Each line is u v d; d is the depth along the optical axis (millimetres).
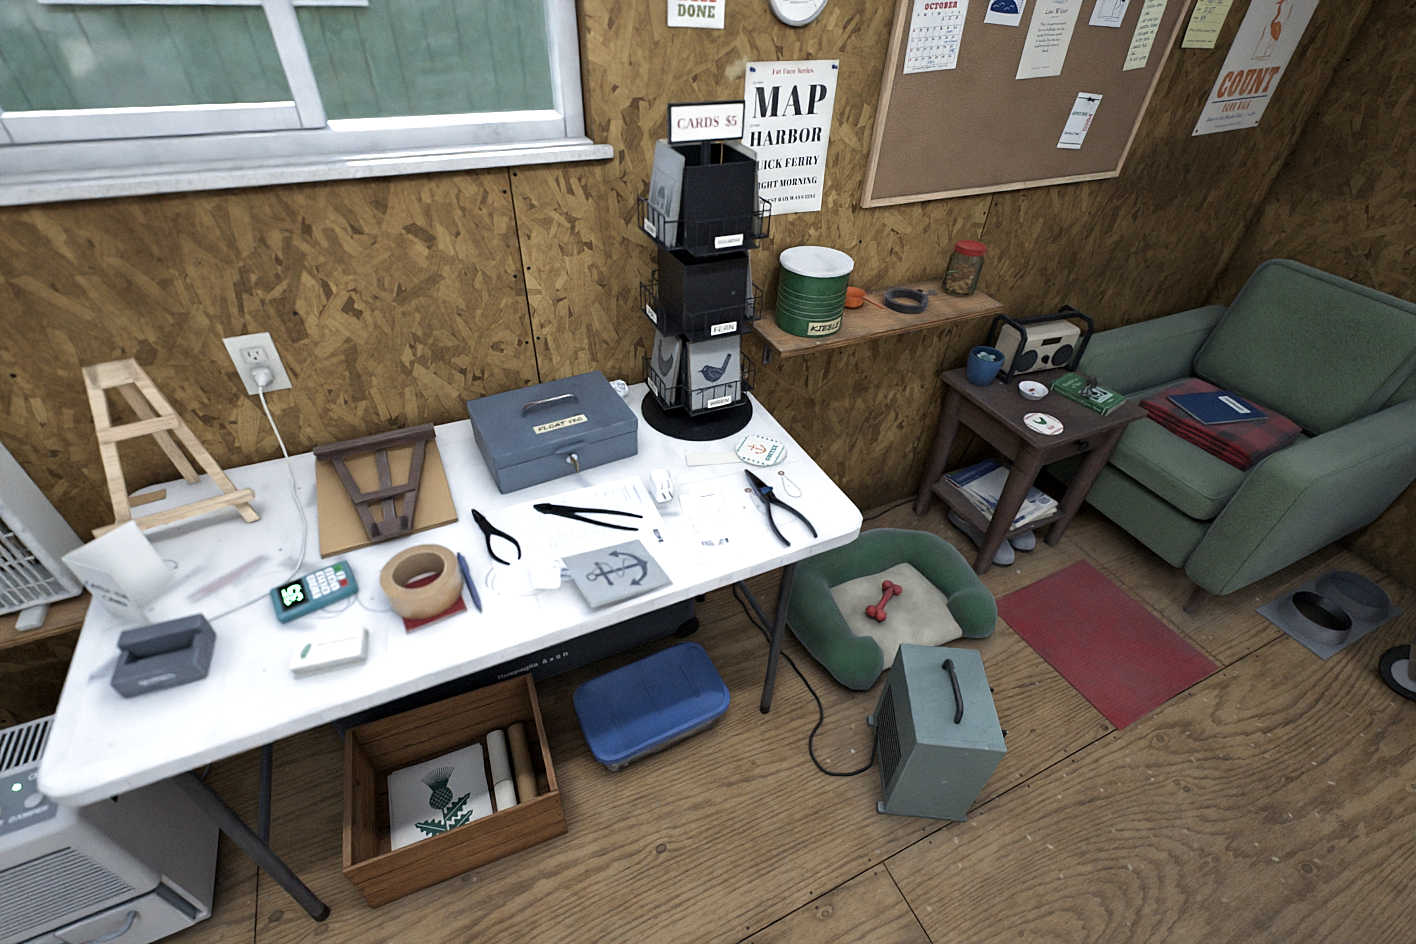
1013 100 1520
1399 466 1796
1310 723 1733
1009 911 1366
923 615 1863
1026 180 1687
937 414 2149
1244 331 2096
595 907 1341
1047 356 1927
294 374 1205
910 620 1849
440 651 942
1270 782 1604
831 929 1328
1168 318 2242
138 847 1119
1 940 1059
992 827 1495
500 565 1072
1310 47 1871
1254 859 1464
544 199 1212
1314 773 1626
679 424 1385
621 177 1249
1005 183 1662
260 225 1047
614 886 1372
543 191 1203
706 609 1945
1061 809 1533
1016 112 1545
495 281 1263
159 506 1147
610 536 1134
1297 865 1458
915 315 1587
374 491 1146
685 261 1295
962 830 1487
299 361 1195
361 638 927
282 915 1309
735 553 1114
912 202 1585
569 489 1225
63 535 1110
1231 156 2011
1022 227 1800
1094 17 1479
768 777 1563
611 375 1507
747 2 1162
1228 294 2390
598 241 1304
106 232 971
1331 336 1924
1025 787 1570
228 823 1018
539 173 1181
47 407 1069
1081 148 1703
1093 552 2196
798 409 1846
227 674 900
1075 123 1642
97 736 826
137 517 1124
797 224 1481
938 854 1446
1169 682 1807
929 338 1907
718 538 1141
